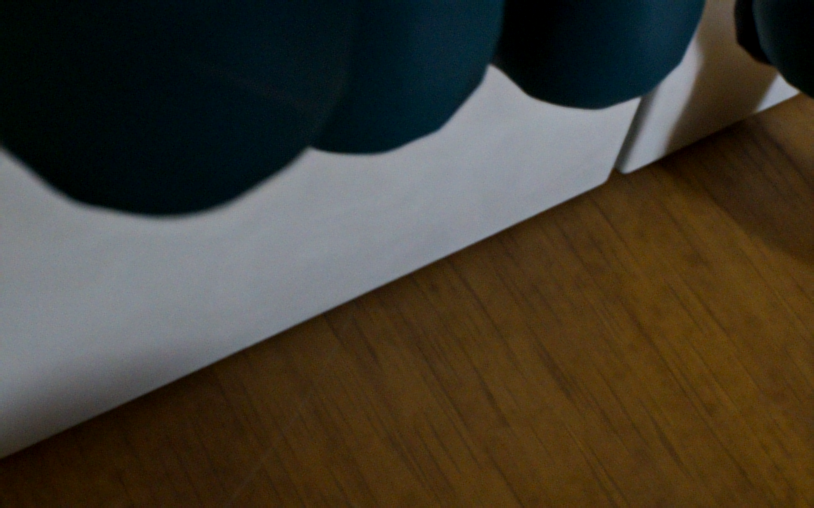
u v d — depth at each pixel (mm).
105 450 227
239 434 230
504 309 249
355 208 209
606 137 241
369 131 50
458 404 237
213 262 198
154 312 202
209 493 224
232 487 225
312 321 244
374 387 238
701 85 243
